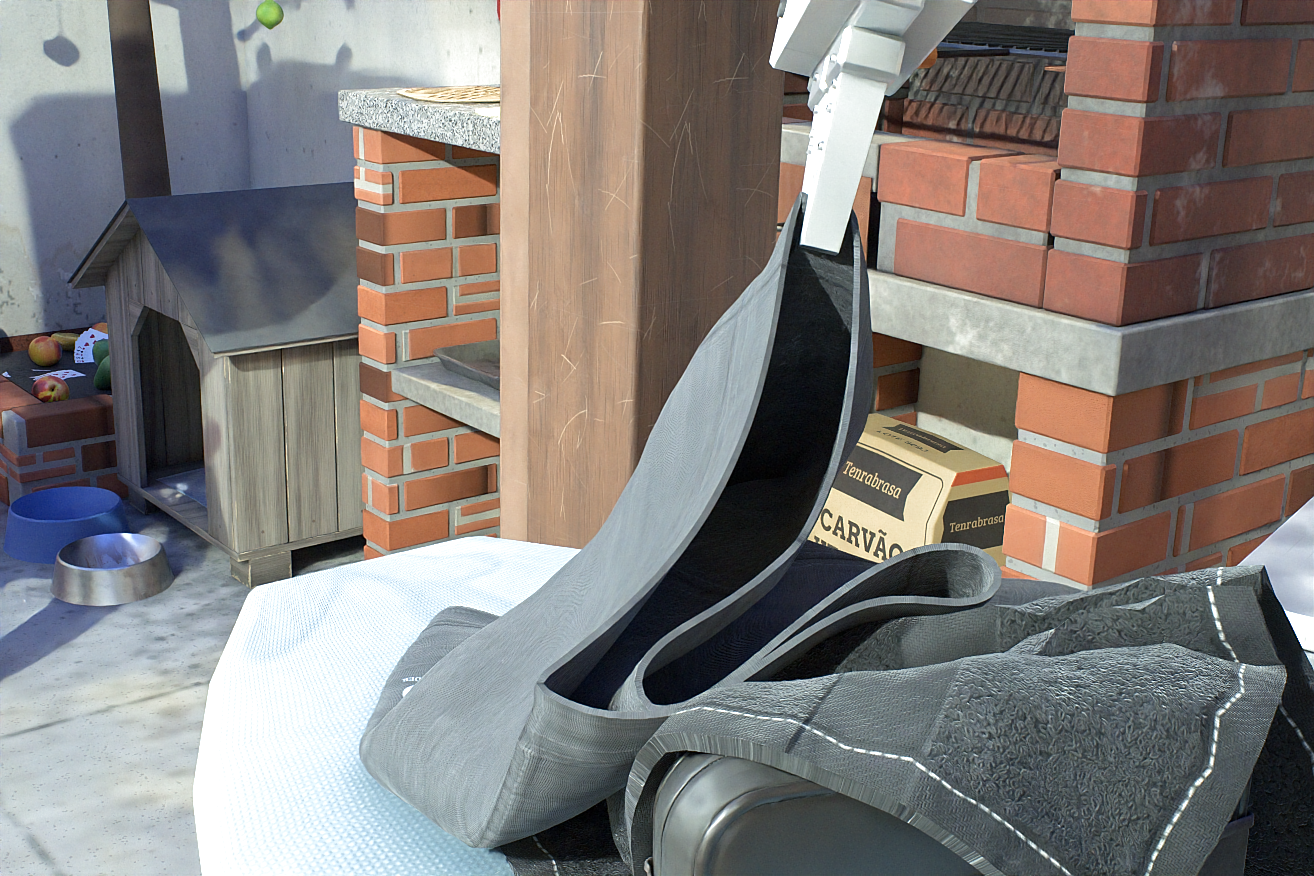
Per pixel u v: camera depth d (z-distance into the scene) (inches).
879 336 90.65
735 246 31.20
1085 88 57.34
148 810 83.93
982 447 91.11
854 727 12.35
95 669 99.55
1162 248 58.56
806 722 12.39
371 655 22.96
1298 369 66.41
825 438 20.66
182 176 153.13
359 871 17.67
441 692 18.84
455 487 113.92
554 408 32.58
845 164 17.73
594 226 30.58
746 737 12.18
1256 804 14.68
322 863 17.81
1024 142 82.50
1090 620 14.17
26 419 122.24
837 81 17.60
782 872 12.04
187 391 128.10
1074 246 58.97
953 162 62.59
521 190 33.64
